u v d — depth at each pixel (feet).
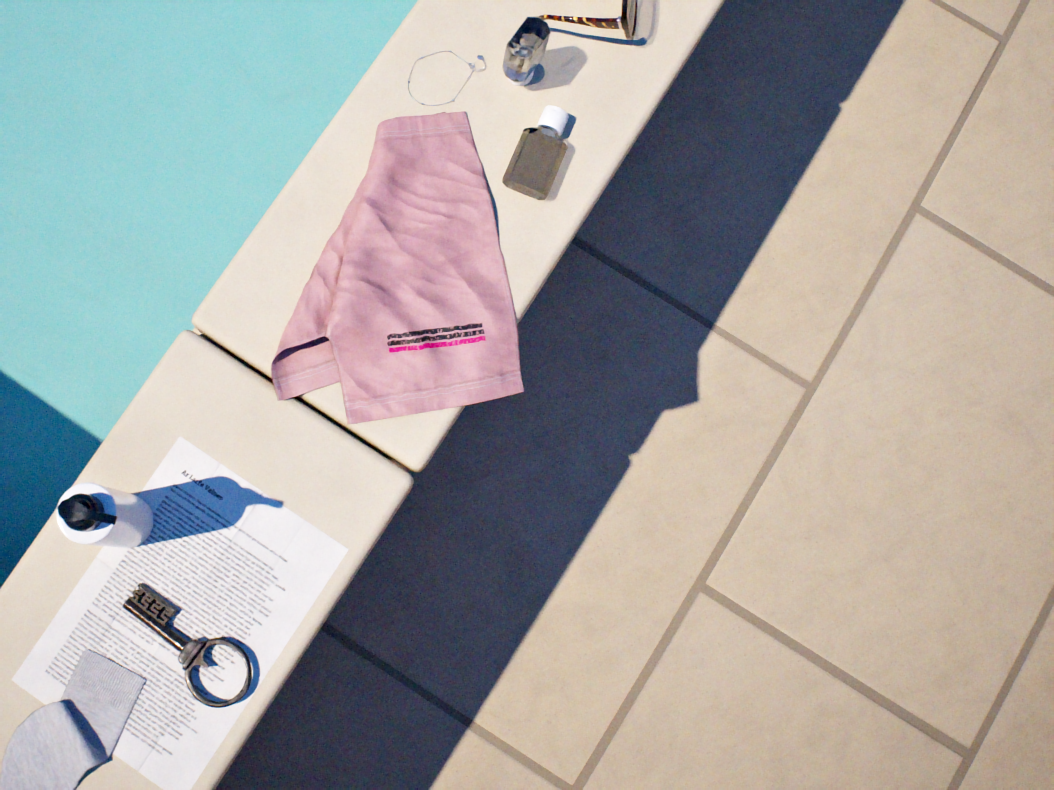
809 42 5.641
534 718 4.883
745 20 5.666
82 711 3.258
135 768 3.229
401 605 4.993
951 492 5.119
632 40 3.781
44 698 3.272
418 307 3.520
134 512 3.150
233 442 3.457
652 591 5.015
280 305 3.560
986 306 5.327
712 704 4.897
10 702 3.269
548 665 4.937
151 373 3.529
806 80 5.592
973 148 5.520
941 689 4.912
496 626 4.975
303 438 3.462
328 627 4.972
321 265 3.550
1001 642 4.960
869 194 5.455
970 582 5.023
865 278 5.356
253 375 3.512
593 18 3.584
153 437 3.459
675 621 4.987
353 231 3.533
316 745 4.845
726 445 5.170
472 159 3.665
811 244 5.393
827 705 4.896
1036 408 5.212
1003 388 5.234
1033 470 5.144
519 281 3.584
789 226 5.414
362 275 3.496
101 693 3.271
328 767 4.824
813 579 5.026
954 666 4.936
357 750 4.843
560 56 3.766
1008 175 5.488
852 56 5.625
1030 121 5.556
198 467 3.437
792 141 5.516
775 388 5.234
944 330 5.298
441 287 3.561
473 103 3.724
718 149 5.503
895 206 5.441
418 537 5.063
